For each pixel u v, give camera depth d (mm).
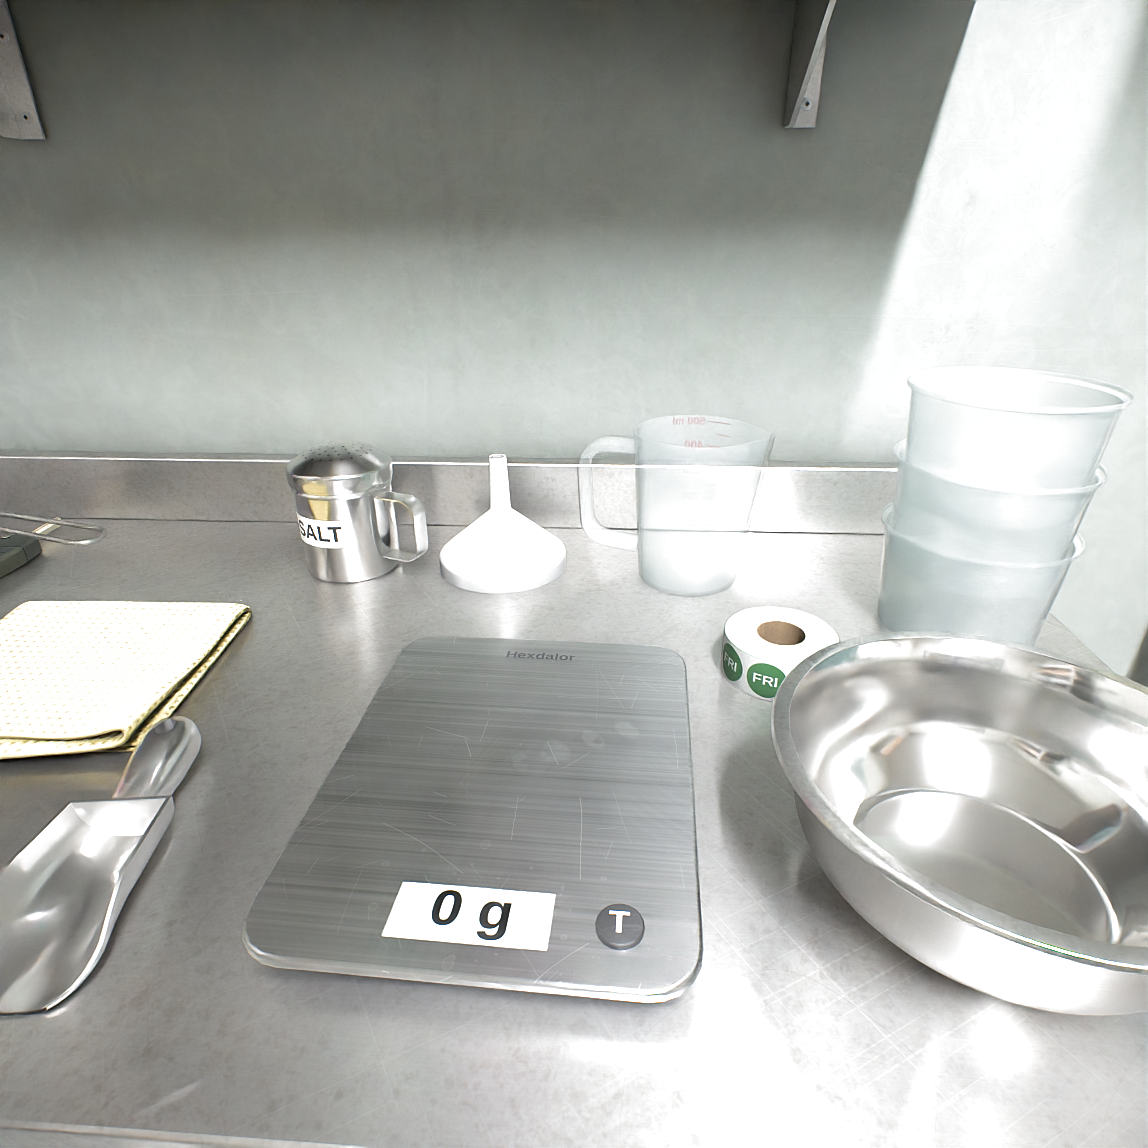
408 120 536
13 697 402
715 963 269
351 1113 224
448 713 376
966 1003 254
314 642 473
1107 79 497
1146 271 547
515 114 530
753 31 499
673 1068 236
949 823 329
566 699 386
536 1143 217
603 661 419
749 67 508
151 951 275
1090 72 496
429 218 565
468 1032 247
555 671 410
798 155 530
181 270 595
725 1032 246
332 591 538
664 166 538
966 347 580
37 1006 254
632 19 501
